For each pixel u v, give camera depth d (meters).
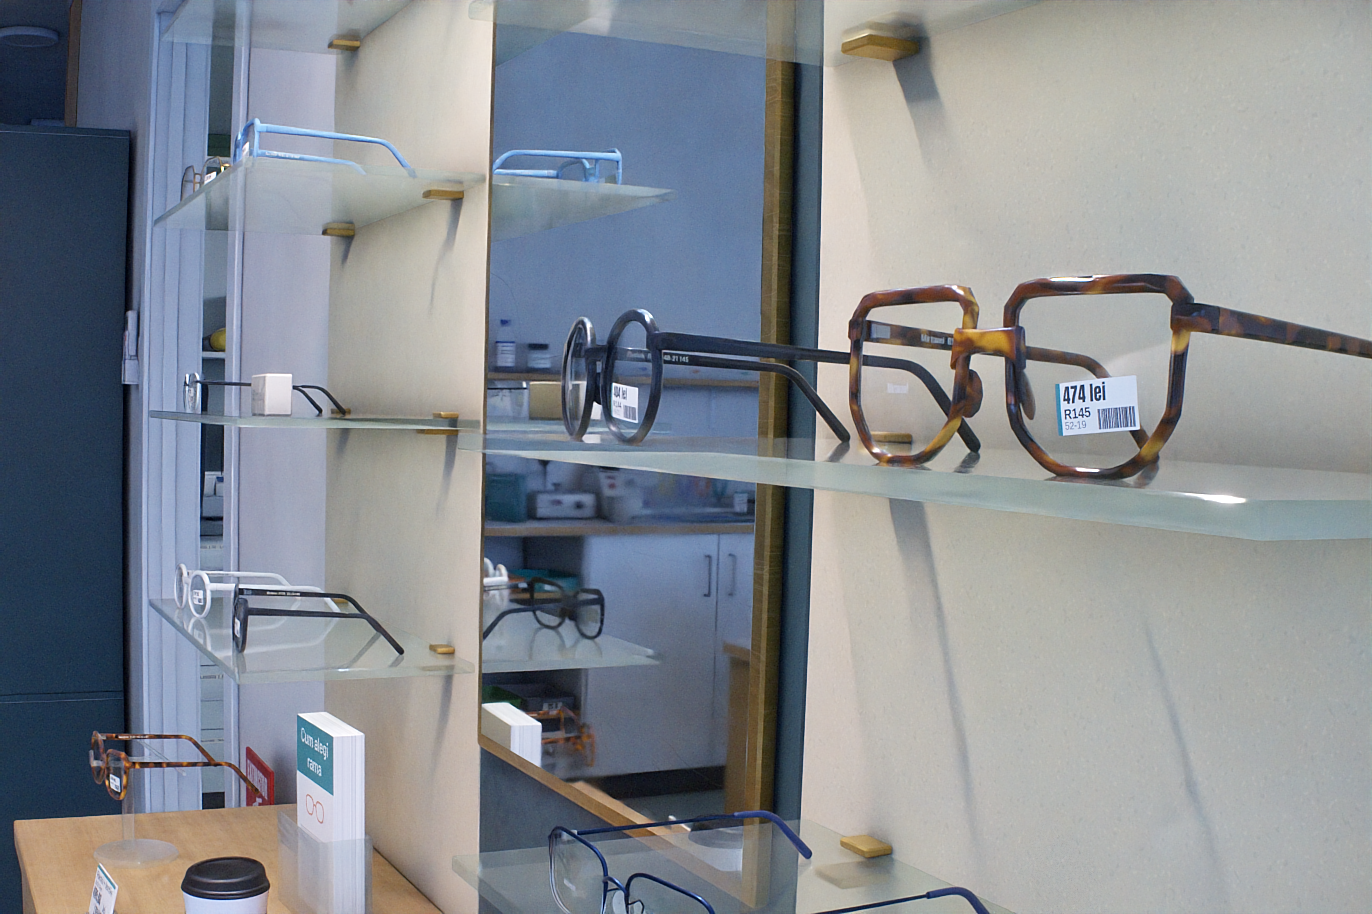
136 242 3.281
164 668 3.142
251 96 2.186
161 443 3.116
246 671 2.221
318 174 1.823
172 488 3.121
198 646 3.186
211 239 5.112
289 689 1.974
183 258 3.103
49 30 5.395
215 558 4.570
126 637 3.451
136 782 3.356
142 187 3.209
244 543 2.220
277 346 2.018
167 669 3.145
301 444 1.899
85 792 3.373
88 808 3.379
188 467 3.143
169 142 3.059
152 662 3.143
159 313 3.092
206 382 1.449
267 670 2.091
